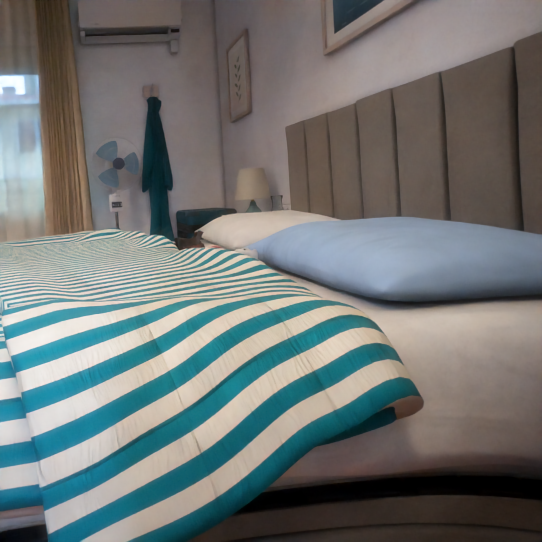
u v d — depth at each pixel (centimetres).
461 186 135.4
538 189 114.8
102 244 192.5
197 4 388.2
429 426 73.6
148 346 67.4
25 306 73.3
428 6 155.7
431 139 145.7
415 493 77.6
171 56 386.1
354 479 77.0
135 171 349.2
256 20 300.6
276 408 61.8
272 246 133.9
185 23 387.2
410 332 77.7
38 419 58.6
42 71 343.2
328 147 206.0
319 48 224.9
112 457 58.8
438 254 91.0
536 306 86.7
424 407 73.7
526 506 77.2
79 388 61.5
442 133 141.8
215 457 59.4
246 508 75.0
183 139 387.7
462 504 76.3
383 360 65.7
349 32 197.0
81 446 58.2
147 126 374.7
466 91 131.9
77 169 346.1
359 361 65.2
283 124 269.5
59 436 58.2
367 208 180.6
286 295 78.8
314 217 175.5
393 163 163.6
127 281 104.8
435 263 88.7
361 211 184.8
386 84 178.0
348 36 196.1
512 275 89.2
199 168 389.4
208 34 389.4
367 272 90.6
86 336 66.9
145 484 58.6
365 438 72.0
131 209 383.1
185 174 388.1
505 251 92.1
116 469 58.6
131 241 191.1
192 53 388.0
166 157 373.4
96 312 71.7
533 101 115.2
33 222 355.3
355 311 73.7
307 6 234.1
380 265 90.0
